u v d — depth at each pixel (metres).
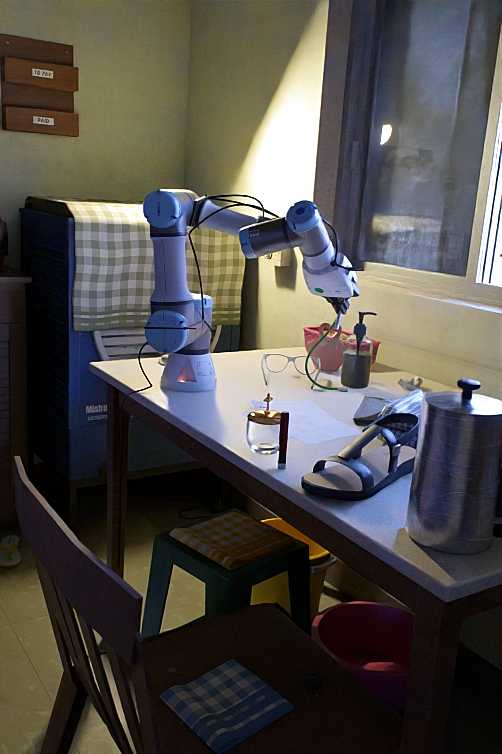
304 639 1.324
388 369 1.992
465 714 1.811
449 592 0.896
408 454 1.266
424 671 0.991
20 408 2.458
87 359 2.347
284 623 1.367
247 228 1.446
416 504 0.996
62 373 2.391
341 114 2.269
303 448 1.339
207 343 1.667
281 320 2.483
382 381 1.859
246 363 1.958
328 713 1.140
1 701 1.755
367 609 2.017
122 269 2.323
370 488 1.136
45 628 2.041
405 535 1.022
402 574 1.030
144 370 1.818
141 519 2.725
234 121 2.626
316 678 1.203
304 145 2.301
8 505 2.522
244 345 2.694
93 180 2.773
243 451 1.304
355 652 2.014
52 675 1.854
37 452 2.699
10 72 2.483
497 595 1.037
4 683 1.816
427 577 0.921
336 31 2.189
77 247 2.232
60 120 2.604
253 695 1.169
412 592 1.016
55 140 2.666
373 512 1.089
